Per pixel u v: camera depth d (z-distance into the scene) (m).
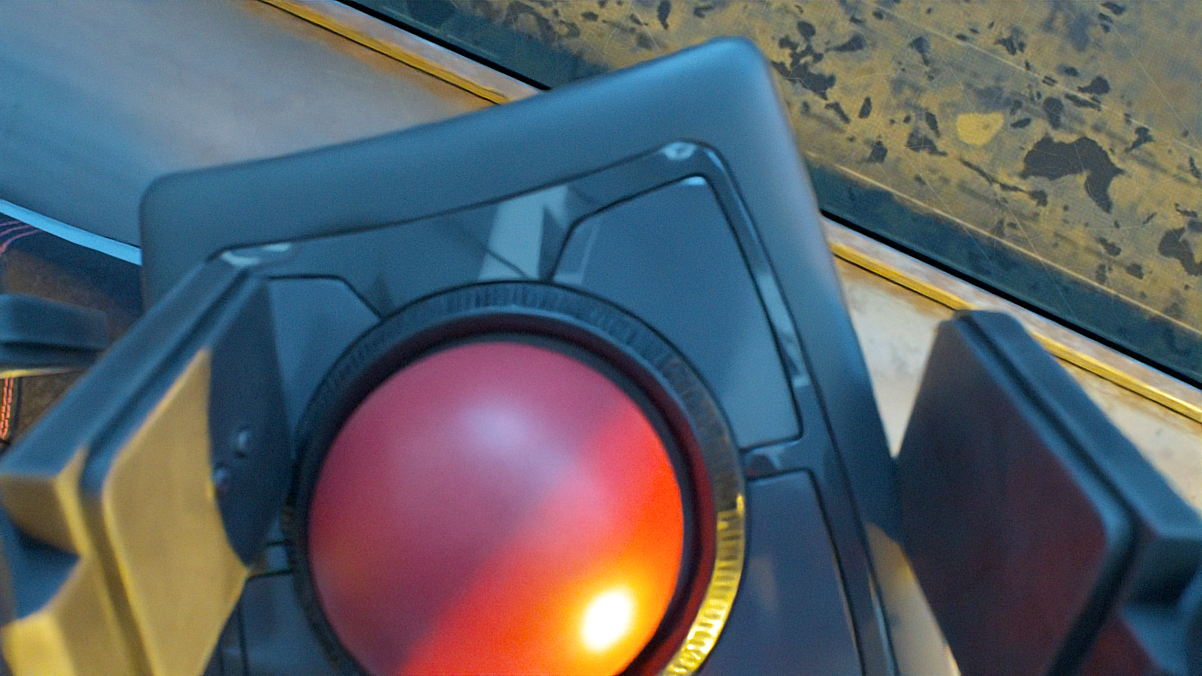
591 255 0.105
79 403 0.066
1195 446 0.293
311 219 0.109
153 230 0.114
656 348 0.102
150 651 0.070
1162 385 0.281
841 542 0.101
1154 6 0.294
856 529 0.102
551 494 0.079
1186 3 0.294
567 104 0.108
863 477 0.102
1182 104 0.294
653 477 0.089
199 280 0.087
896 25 0.295
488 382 0.086
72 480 0.060
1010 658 0.076
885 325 0.295
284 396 0.101
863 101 0.295
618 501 0.083
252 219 0.110
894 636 0.101
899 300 0.295
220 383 0.082
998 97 0.295
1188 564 0.062
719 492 0.098
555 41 0.297
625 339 0.100
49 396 0.221
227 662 0.108
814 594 0.101
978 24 0.295
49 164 0.300
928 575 0.094
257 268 0.110
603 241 0.105
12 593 0.058
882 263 0.283
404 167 0.108
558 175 0.106
